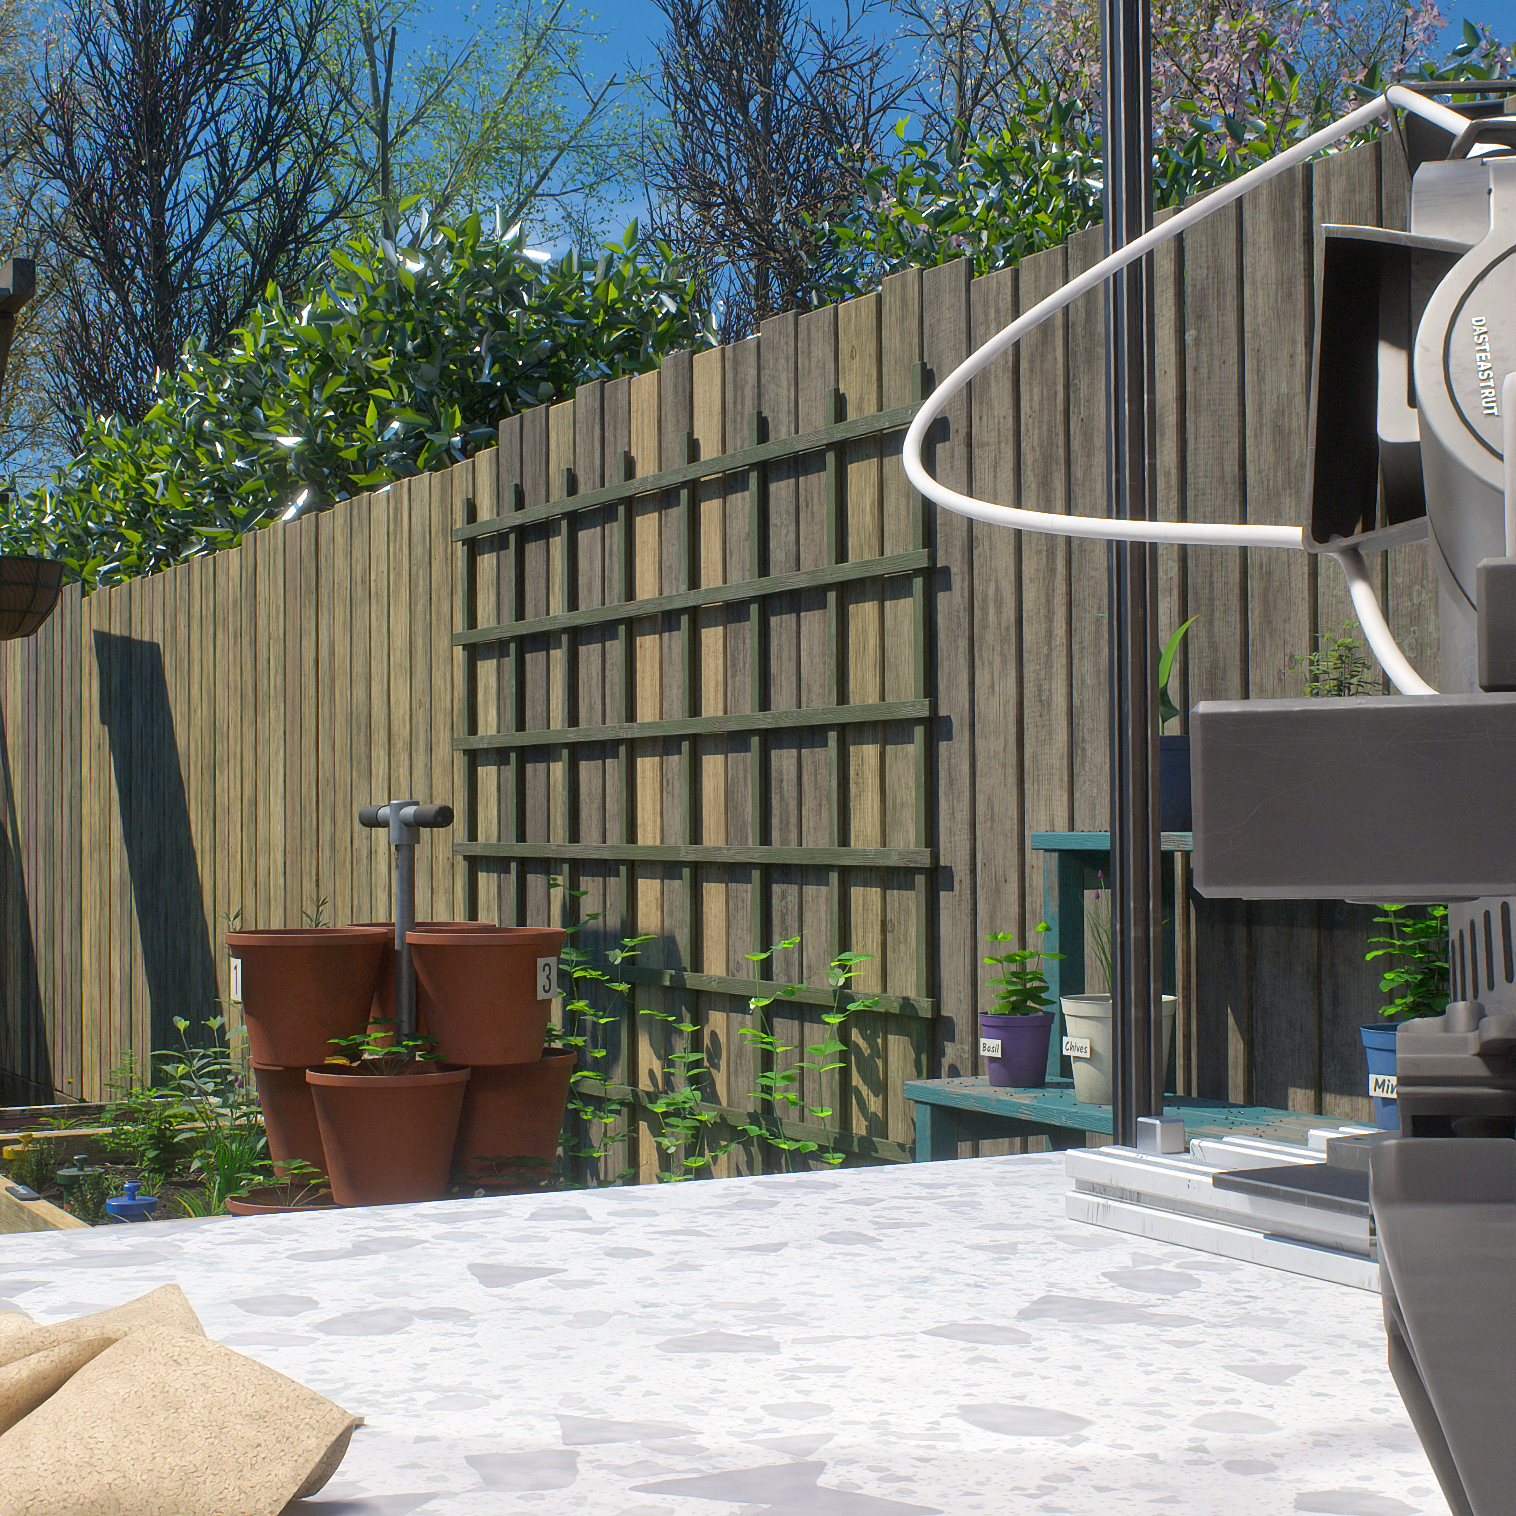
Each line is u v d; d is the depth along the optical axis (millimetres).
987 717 3625
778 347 4166
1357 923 2947
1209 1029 3181
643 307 7952
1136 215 1337
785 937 4134
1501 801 320
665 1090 4514
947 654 3716
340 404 7687
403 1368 806
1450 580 395
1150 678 1328
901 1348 832
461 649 5369
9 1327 761
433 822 3043
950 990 3704
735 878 4290
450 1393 770
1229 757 329
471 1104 3133
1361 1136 1008
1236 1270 969
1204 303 3196
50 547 10672
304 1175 3151
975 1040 3656
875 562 3842
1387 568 2916
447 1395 767
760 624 4189
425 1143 2963
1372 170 2929
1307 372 3029
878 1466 680
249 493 8078
